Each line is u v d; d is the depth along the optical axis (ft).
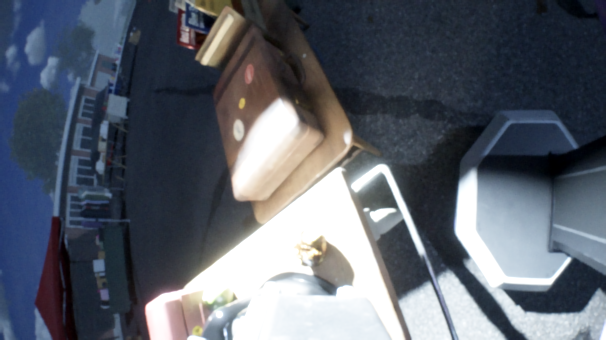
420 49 2.998
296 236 0.967
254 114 2.150
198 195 6.799
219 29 2.516
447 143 2.698
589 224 0.705
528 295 1.803
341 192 0.934
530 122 1.507
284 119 1.883
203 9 2.315
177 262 7.750
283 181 2.474
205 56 2.716
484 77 2.411
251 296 0.932
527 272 1.401
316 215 1.001
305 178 2.288
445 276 2.537
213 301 1.173
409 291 2.808
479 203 1.784
